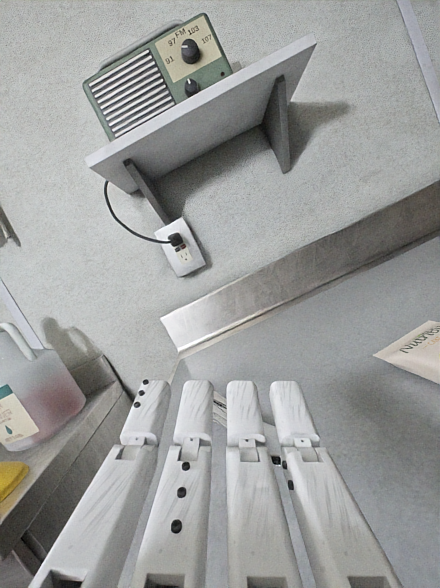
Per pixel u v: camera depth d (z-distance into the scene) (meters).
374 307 0.389
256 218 0.644
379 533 0.138
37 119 0.605
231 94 0.432
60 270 0.669
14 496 0.364
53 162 0.623
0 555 0.304
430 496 0.142
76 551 0.053
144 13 0.565
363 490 0.162
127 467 0.076
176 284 0.674
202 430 0.091
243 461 0.082
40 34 0.573
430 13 0.561
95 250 0.660
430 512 0.135
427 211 0.608
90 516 0.061
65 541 0.055
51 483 0.406
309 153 0.616
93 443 0.526
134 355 0.709
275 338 0.458
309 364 0.329
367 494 0.159
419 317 0.309
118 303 0.684
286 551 0.053
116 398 0.667
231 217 0.644
